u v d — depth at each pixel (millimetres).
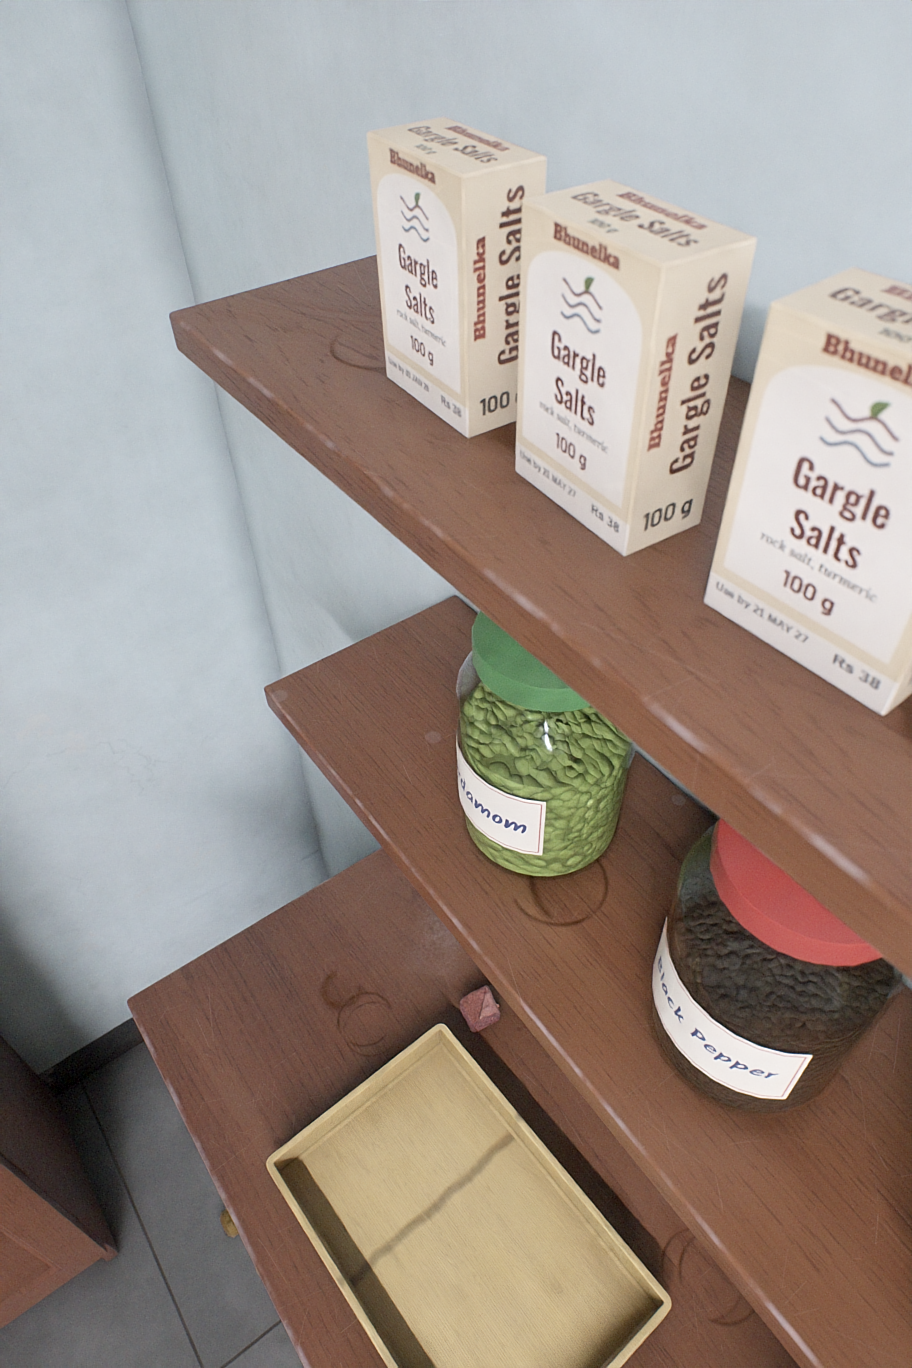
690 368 306
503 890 602
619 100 443
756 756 279
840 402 249
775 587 299
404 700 729
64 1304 1541
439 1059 880
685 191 434
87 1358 1488
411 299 406
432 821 644
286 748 1604
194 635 1334
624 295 292
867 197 365
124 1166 1693
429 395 429
